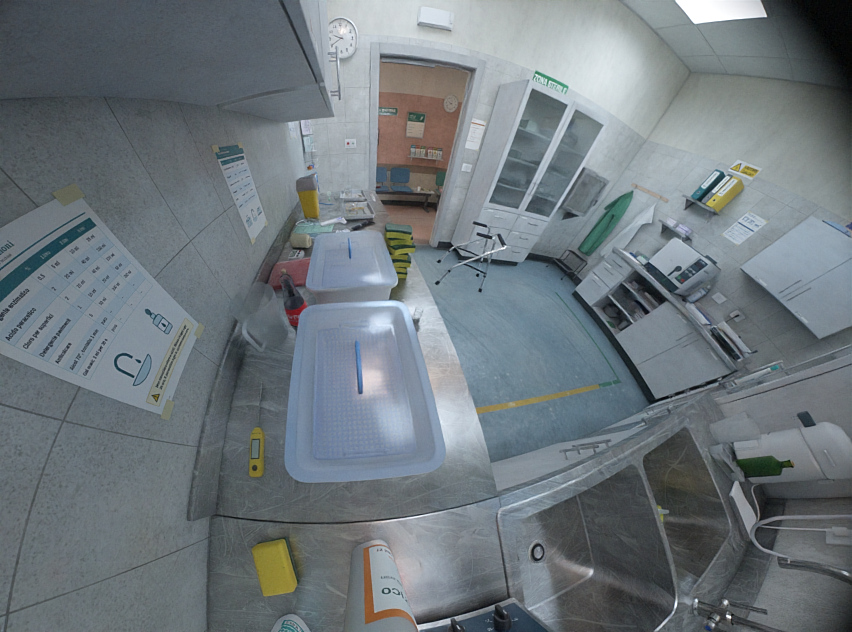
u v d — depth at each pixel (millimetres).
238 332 472
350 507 314
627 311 1403
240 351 479
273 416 407
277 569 228
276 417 406
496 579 224
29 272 67
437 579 238
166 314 255
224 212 388
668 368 964
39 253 72
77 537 82
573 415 1203
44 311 85
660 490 350
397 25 531
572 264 2295
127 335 186
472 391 1363
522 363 1485
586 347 1583
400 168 2983
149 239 204
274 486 331
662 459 370
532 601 302
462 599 213
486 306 1865
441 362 476
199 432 317
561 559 352
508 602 185
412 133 2420
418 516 302
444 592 224
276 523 294
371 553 232
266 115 458
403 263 600
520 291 2047
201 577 214
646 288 1263
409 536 283
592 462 313
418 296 609
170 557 178
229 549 259
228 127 318
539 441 1127
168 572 164
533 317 1801
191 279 311
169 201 224
